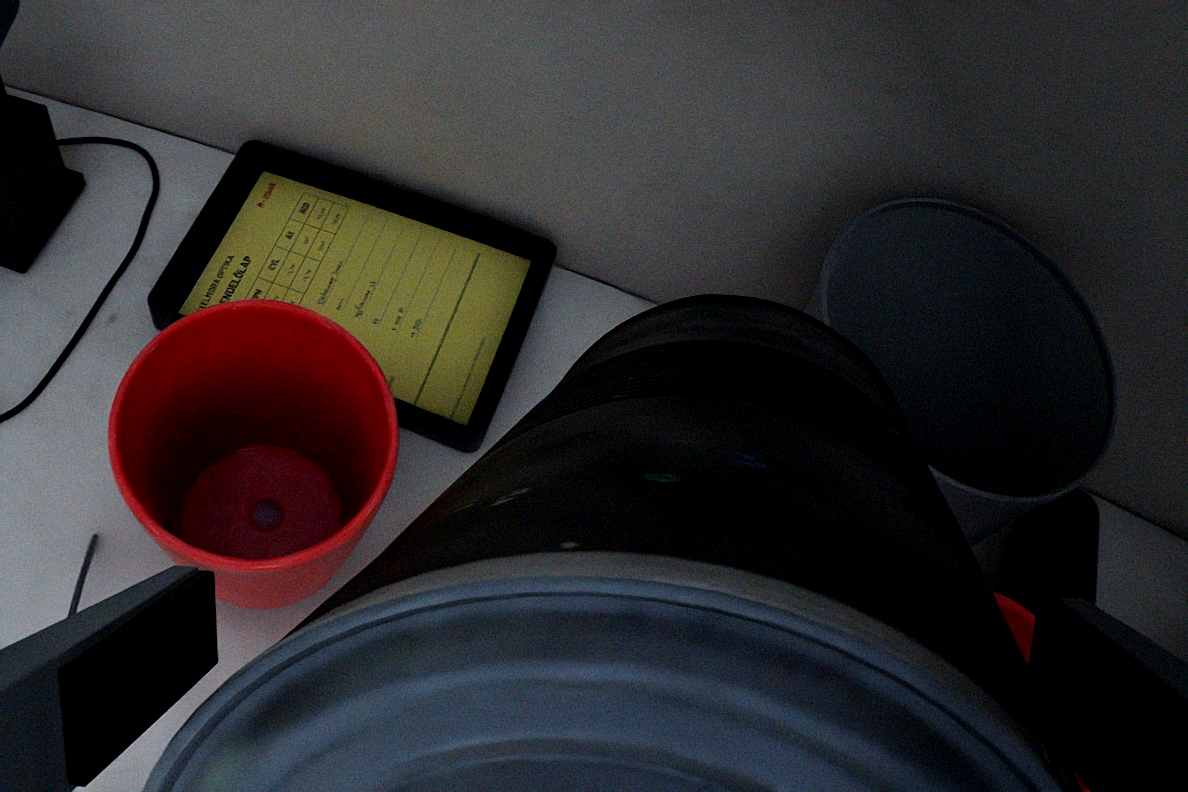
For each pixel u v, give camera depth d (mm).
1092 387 297
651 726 73
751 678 68
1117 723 61
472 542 90
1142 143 268
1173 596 372
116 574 459
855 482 101
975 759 60
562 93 412
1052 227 318
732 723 70
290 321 399
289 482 459
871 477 107
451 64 431
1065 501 369
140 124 583
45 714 86
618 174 433
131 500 367
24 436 497
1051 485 298
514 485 107
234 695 92
